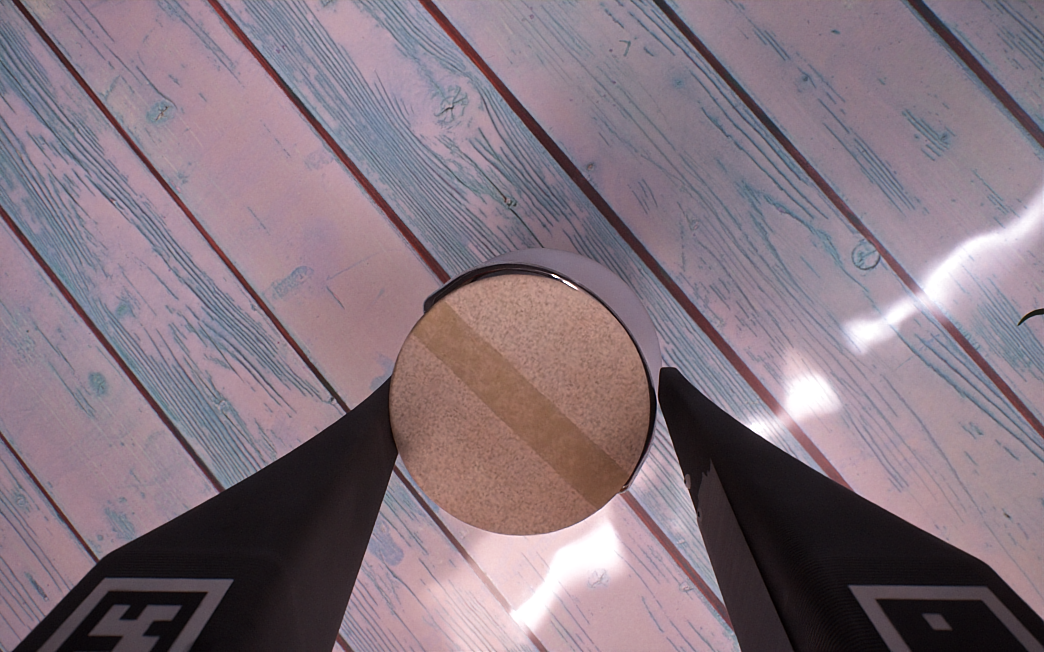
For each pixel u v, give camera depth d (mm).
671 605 306
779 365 297
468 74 311
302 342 325
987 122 285
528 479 103
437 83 313
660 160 302
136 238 334
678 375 121
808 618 58
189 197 330
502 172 311
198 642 52
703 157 299
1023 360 285
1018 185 284
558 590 312
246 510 70
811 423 296
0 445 346
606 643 310
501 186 311
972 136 285
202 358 331
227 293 329
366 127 318
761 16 295
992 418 287
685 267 301
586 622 311
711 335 301
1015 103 283
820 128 293
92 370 339
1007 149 284
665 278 303
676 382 116
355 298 321
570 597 312
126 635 52
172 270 332
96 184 336
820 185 293
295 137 322
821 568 60
